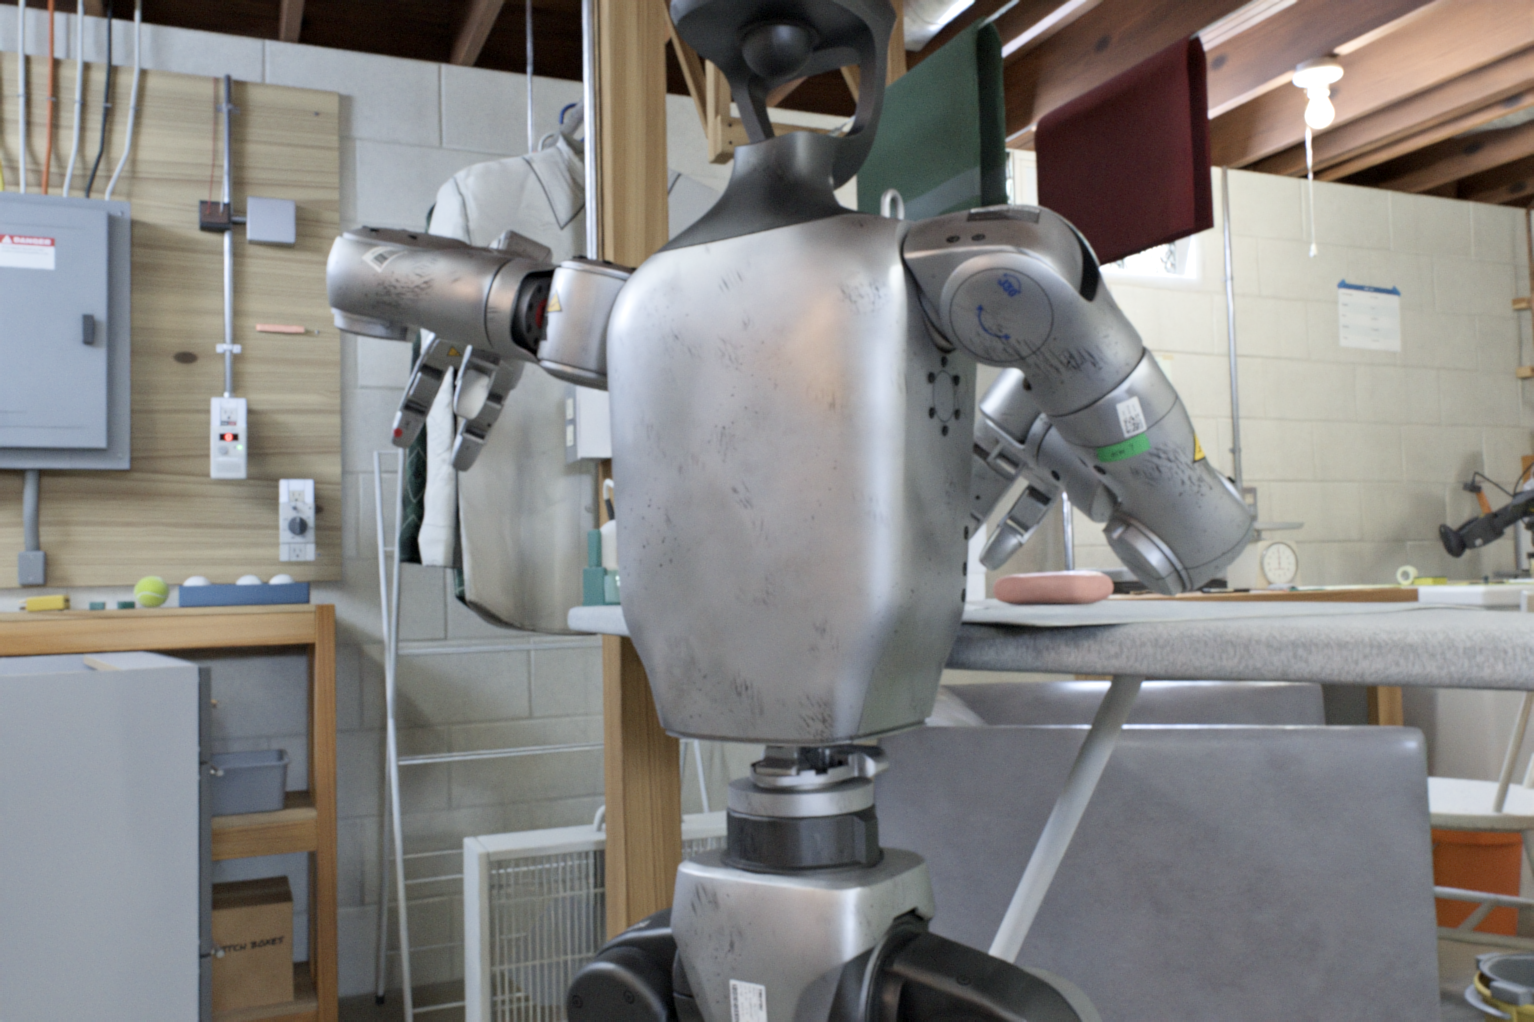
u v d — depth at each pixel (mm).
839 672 670
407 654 2622
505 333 828
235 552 2852
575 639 3167
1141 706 2211
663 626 732
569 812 3135
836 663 670
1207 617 729
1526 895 3369
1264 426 4102
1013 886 1660
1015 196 3853
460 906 3018
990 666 768
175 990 1879
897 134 2217
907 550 671
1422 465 4374
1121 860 1632
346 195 3013
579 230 1967
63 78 2774
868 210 2308
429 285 838
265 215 2882
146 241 2819
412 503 1988
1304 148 4102
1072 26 3520
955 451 718
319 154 2976
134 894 1857
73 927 1812
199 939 1911
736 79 817
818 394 672
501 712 3083
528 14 2497
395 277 846
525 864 3085
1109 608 963
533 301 833
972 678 2759
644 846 1788
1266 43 3407
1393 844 1568
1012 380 827
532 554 1963
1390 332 4350
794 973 681
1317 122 3250
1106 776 1644
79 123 2775
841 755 745
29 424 2592
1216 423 4023
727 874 717
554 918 1928
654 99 1863
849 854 713
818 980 675
